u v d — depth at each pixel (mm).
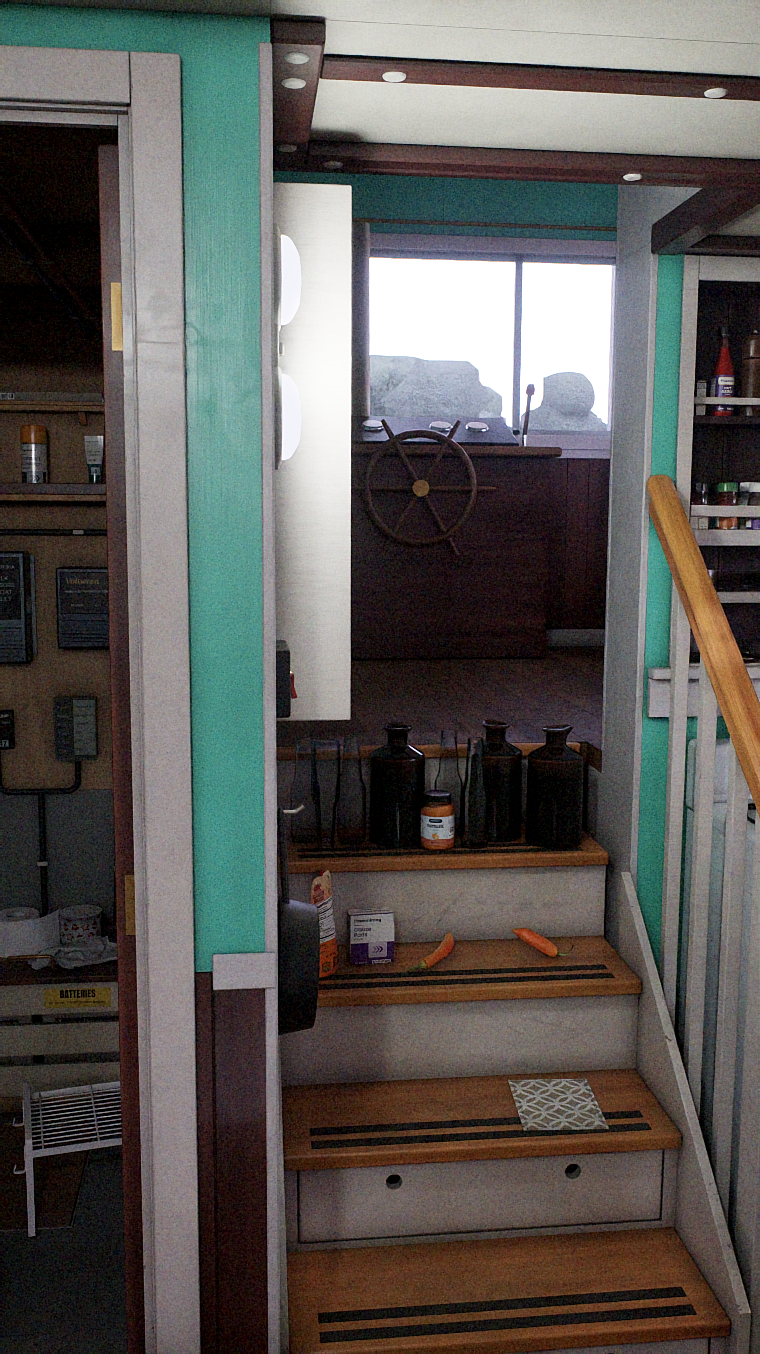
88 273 2569
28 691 3148
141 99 1242
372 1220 2038
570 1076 2279
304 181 4445
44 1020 2978
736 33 1293
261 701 1352
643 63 1379
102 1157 2682
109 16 1239
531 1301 1904
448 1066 2267
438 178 4501
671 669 2209
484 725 2555
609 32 1293
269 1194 1430
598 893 2503
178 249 1265
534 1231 2078
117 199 1334
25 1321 2129
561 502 4719
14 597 3027
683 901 2392
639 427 2325
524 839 2571
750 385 2374
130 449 1310
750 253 2237
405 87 1460
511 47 1335
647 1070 2248
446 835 2471
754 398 2330
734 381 2363
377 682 3686
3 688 3139
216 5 1230
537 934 2391
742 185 1781
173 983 1370
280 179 4435
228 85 1262
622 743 2449
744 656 2499
